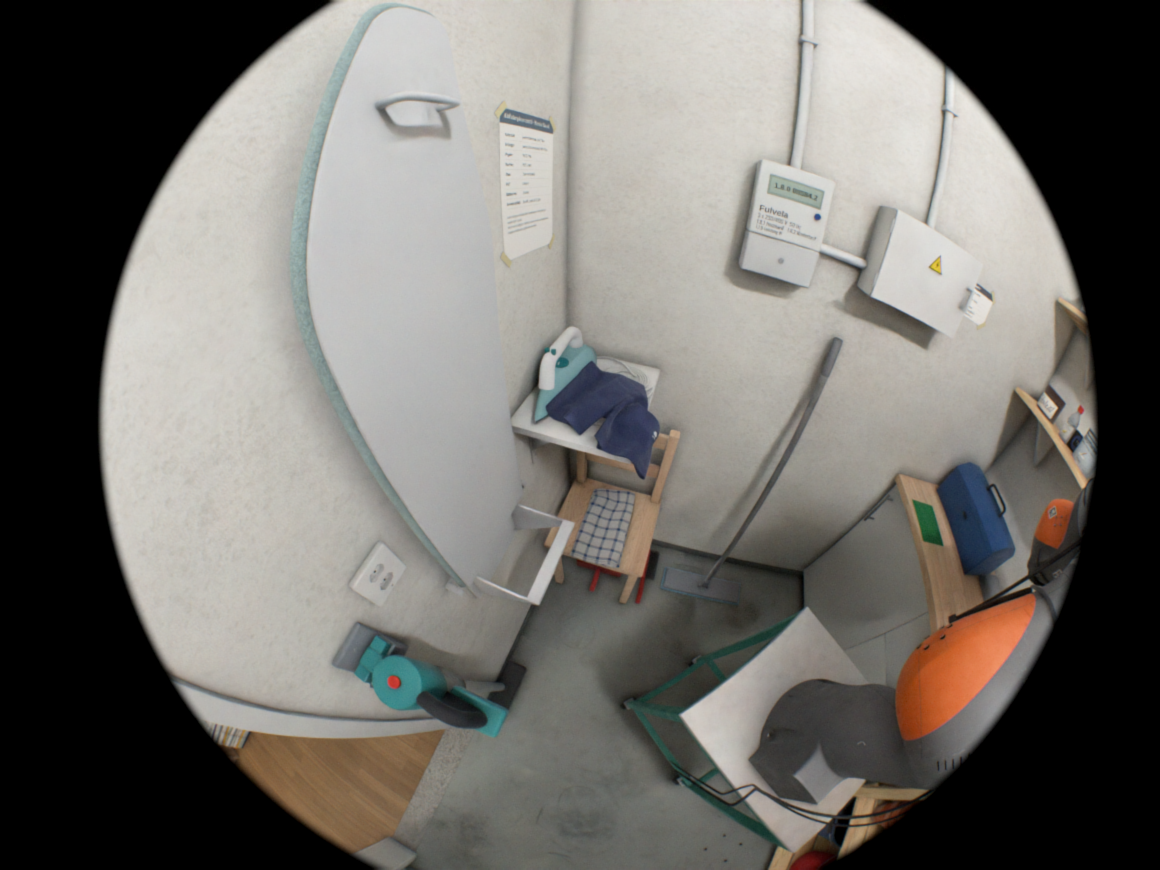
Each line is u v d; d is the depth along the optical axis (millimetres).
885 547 811
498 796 630
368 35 75
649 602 1365
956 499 633
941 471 747
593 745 856
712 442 1050
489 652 896
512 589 1009
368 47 85
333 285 194
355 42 74
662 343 879
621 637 1235
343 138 131
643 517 1226
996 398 496
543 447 1007
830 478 969
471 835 448
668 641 1218
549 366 692
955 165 243
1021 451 455
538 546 1203
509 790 661
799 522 1165
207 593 116
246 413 175
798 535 1221
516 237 542
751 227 551
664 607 1345
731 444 1028
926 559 568
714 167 535
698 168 548
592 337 939
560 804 634
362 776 524
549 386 713
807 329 700
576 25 346
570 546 1120
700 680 1069
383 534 395
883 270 460
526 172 486
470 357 436
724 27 280
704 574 1471
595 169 615
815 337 704
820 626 501
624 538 1147
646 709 643
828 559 1175
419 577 494
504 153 407
